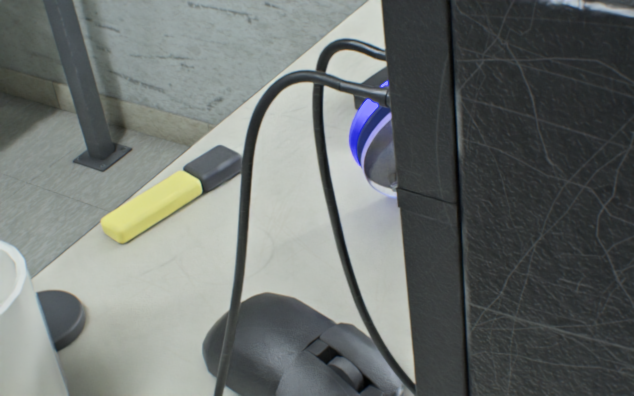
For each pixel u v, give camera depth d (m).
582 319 0.258
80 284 0.624
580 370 0.269
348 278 0.425
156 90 2.105
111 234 0.650
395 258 0.605
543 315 0.266
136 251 0.643
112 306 0.603
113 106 2.208
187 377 0.548
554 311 0.263
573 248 0.247
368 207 0.649
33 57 2.294
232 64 1.929
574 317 0.260
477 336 0.285
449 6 0.232
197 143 0.736
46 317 0.590
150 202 0.661
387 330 0.557
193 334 0.575
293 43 1.808
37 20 2.208
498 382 0.291
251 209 0.663
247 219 0.375
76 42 1.982
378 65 0.793
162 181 0.679
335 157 0.699
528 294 0.265
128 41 2.070
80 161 2.134
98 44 2.132
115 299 0.608
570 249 0.248
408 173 0.266
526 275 0.262
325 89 0.774
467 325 0.286
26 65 2.328
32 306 0.492
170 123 2.126
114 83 2.174
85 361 0.569
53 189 2.071
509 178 0.247
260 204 0.666
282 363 0.506
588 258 0.246
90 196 2.033
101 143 2.107
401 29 0.242
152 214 0.656
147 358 0.564
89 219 1.970
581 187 0.236
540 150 0.237
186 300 0.599
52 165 2.145
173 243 0.645
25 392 0.493
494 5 0.223
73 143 2.205
